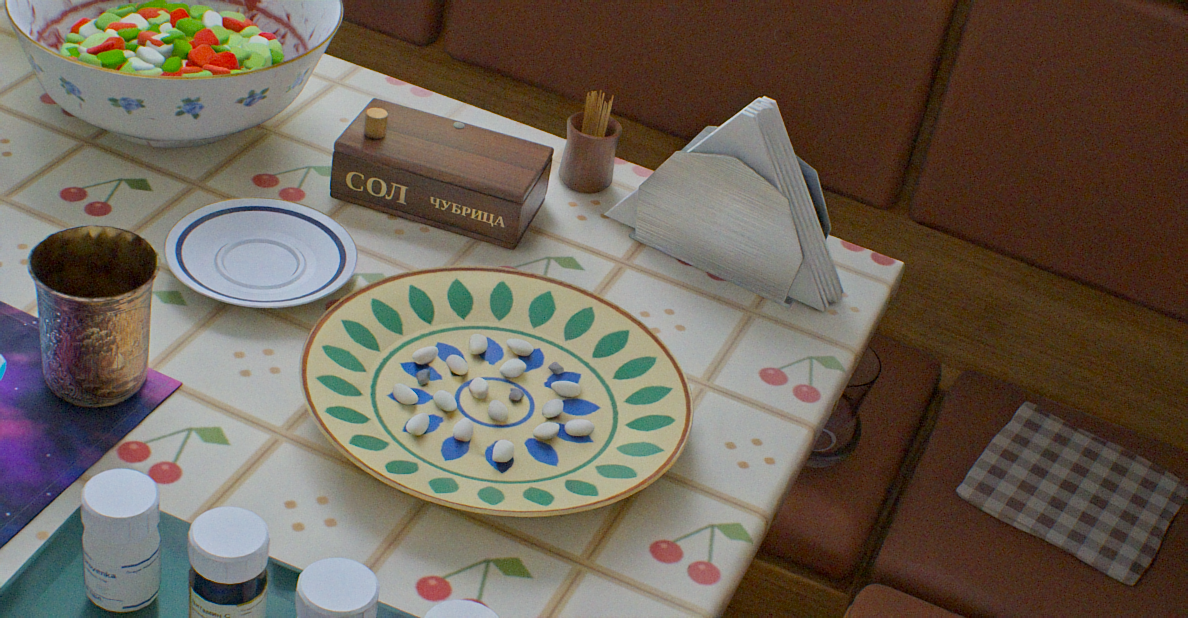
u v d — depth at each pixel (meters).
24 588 0.759
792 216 1.040
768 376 1.009
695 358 1.012
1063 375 1.620
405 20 1.677
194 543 0.722
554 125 1.714
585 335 0.987
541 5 1.607
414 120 1.103
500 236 1.069
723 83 1.571
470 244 1.072
